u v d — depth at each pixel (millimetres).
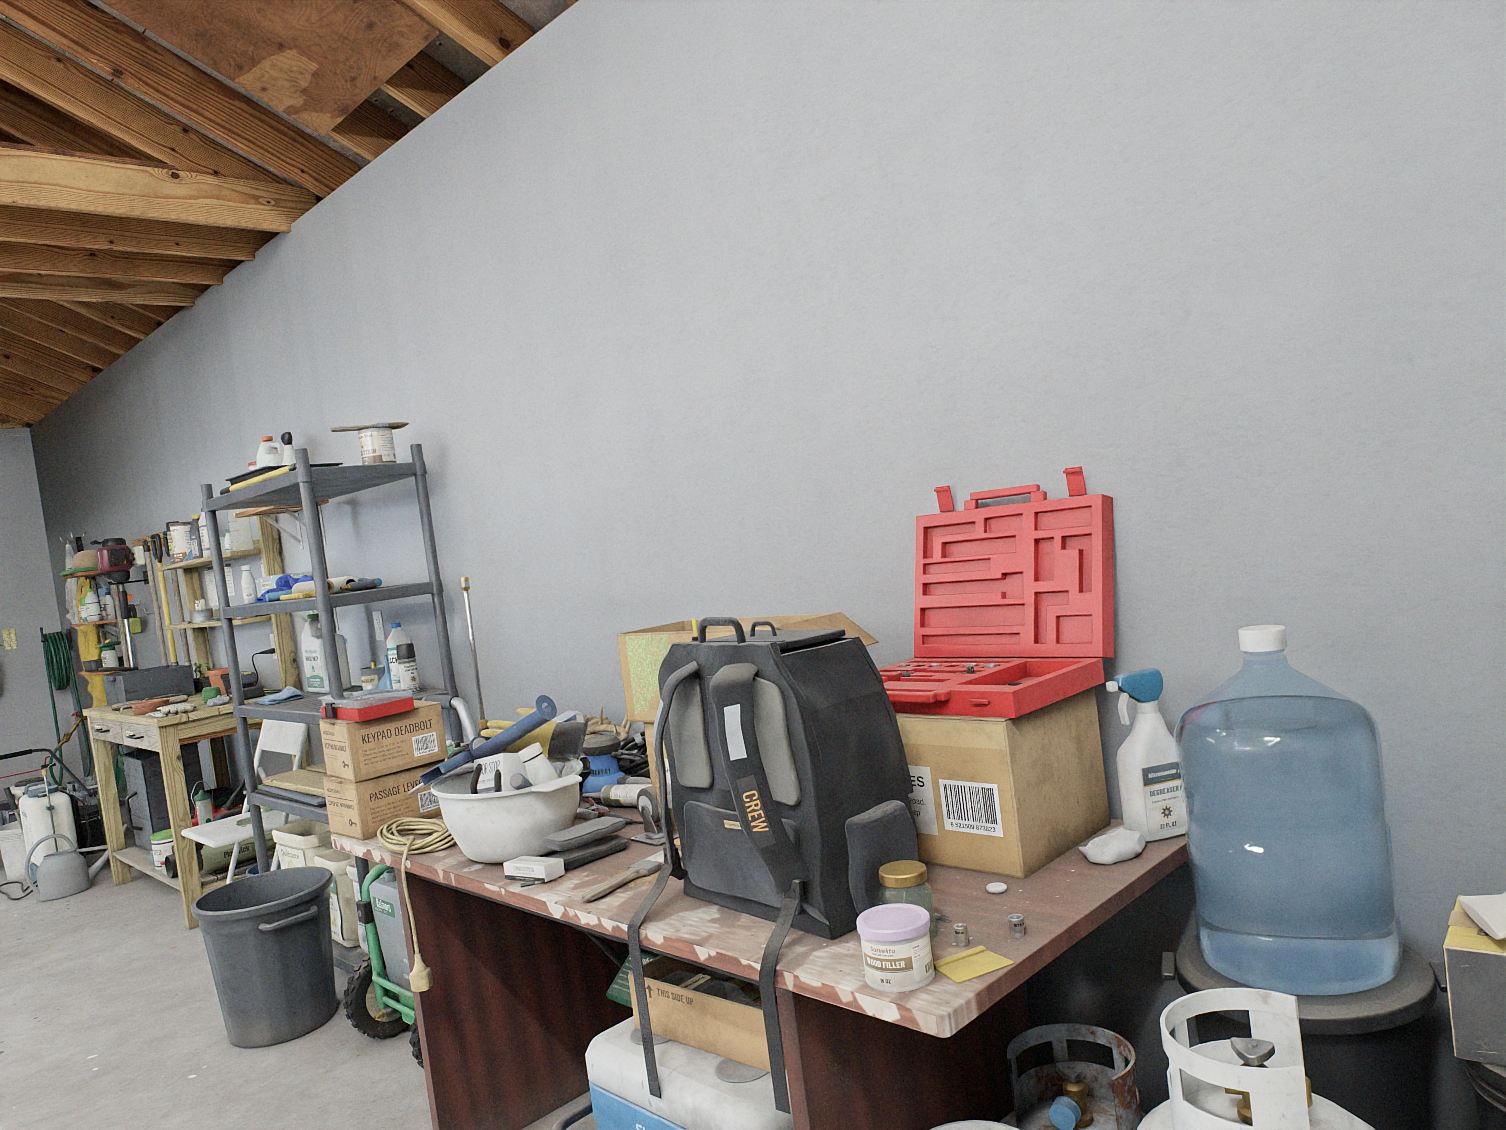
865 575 2329
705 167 2527
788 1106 1441
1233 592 1768
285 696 3841
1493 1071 1206
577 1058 2608
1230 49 1668
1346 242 1586
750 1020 1658
